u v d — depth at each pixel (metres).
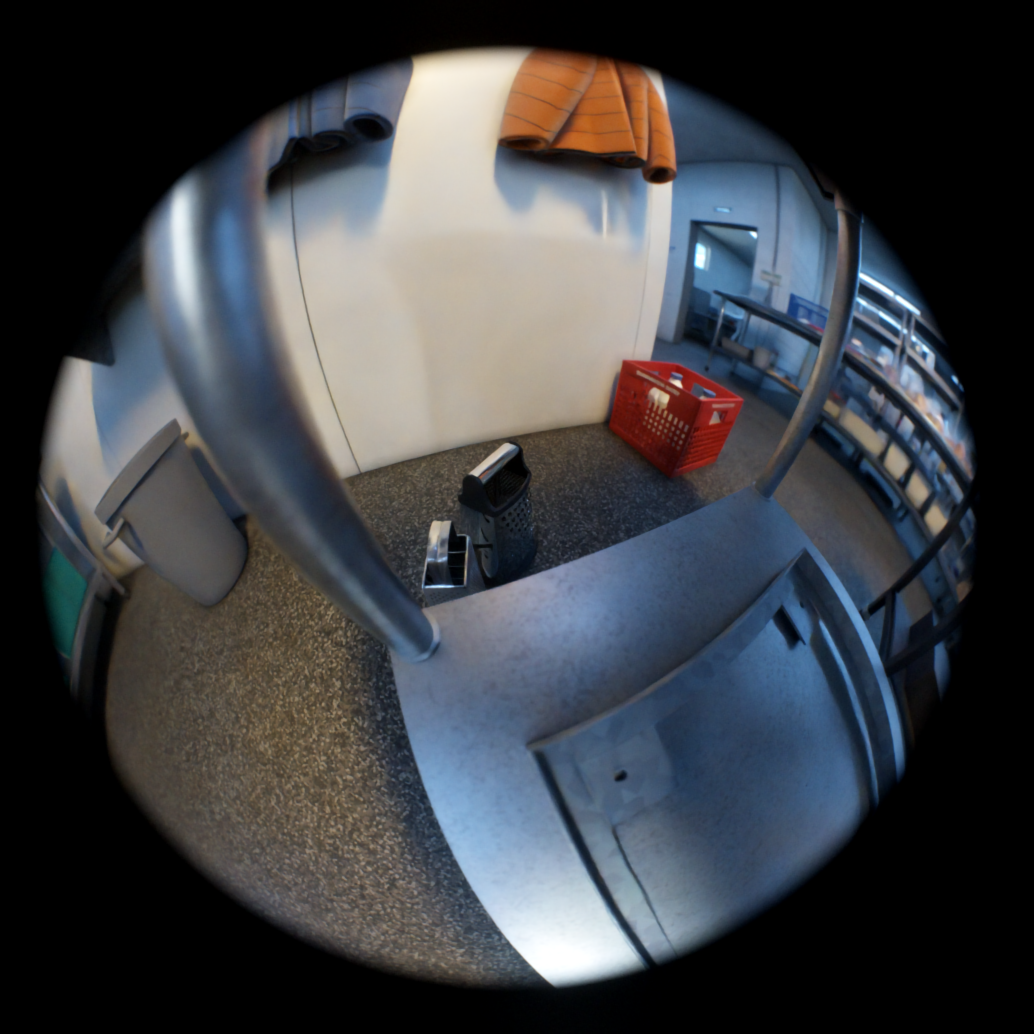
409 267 0.419
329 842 0.144
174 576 0.297
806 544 0.263
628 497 0.693
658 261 0.522
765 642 0.182
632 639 0.209
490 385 0.735
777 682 0.149
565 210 0.378
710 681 0.170
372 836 0.180
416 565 0.555
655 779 0.115
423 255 0.407
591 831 0.092
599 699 0.176
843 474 0.924
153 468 0.206
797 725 0.106
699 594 0.233
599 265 0.524
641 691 0.165
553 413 0.883
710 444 0.734
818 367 0.160
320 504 0.081
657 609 0.227
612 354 0.771
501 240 0.426
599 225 0.421
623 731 0.145
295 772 0.230
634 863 0.067
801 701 0.122
